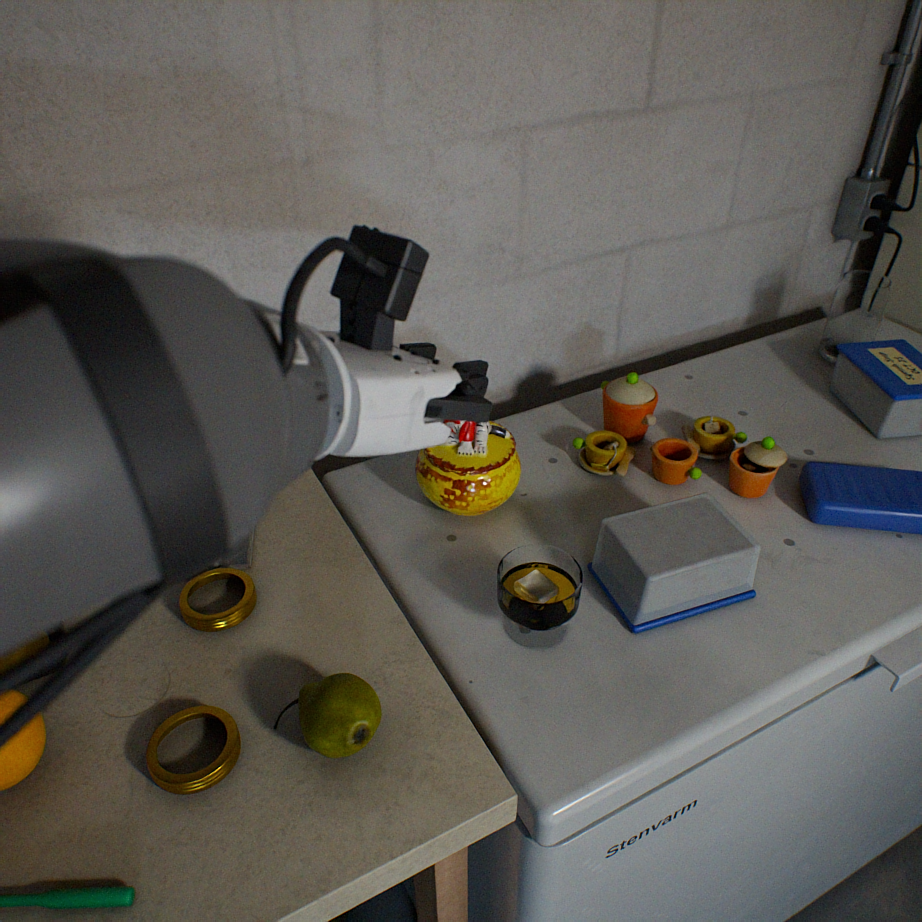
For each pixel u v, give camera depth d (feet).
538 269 3.748
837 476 3.090
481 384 1.725
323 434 1.195
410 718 2.225
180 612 2.561
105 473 0.674
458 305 3.636
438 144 3.167
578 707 2.364
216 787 2.060
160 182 2.746
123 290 0.707
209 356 0.786
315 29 2.723
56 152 2.548
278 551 2.792
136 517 0.706
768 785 2.866
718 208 4.102
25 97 2.431
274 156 2.884
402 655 2.408
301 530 2.882
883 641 2.601
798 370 3.987
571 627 2.619
